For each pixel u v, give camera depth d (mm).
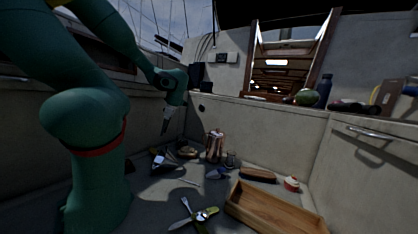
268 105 741
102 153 286
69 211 297
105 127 239
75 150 261
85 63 280
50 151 435
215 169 688
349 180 369
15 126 366
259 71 3102
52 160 444
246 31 1373
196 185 549
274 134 737
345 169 399
